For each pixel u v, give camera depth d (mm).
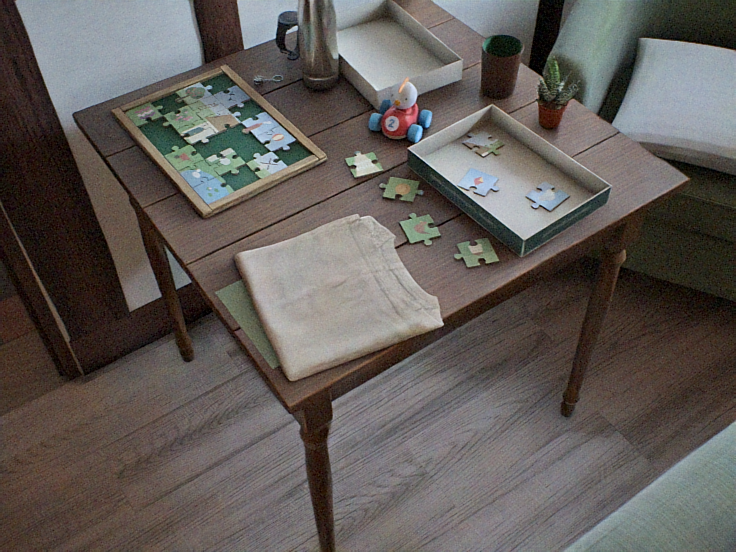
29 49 1419
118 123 1475
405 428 1889
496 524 1731
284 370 1096
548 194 1328
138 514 1756
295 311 1171
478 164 1385
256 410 1926
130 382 1983
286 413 1919
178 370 2005
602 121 1463
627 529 836
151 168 1391
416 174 1374
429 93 1525
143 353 2041
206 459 1841
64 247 1722
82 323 1886
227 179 1361
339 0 1748
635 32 2037
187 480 1807
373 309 1167
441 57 1582
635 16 1990
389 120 1411
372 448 1855
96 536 1724
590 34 1721
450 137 1415
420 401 1937
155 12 1518
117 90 1572
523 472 1811
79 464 1837
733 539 826
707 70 1839
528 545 1700
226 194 1331
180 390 1966
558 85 1399
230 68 1566
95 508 1766
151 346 2055
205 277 1224
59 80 1491
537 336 2062
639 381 1968
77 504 1773
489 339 2057
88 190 1675
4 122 1474
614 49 1885
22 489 1799
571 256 1399
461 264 1236
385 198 1334
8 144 1505
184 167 1377
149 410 1929
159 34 1550
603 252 1509
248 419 1910
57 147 1567
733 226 1774
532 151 1406
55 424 1907
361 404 1933
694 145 1739
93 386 1977
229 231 1288
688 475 876
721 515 837
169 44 1576
